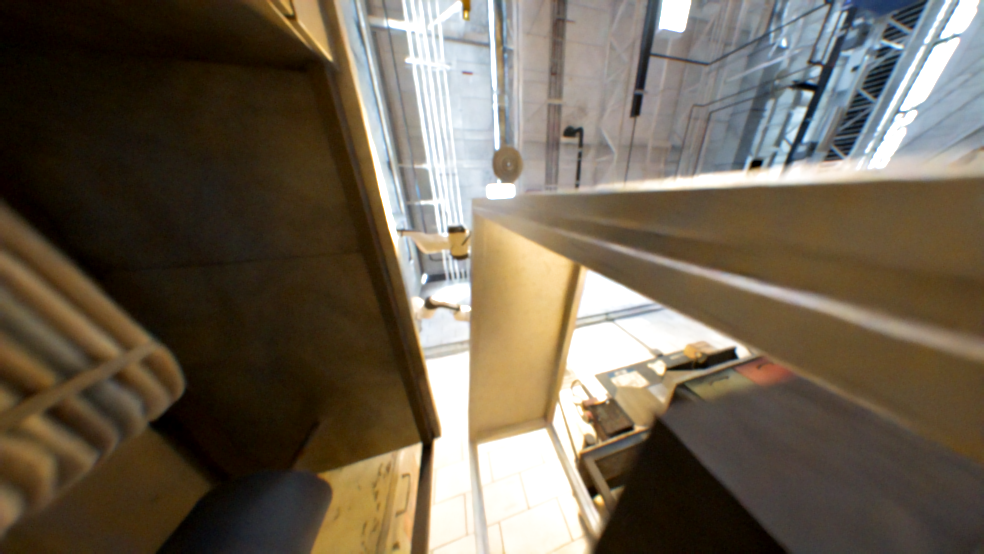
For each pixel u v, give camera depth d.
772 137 7.457
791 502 0.112
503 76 3.591
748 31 5.844
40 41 0.344
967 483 0.129
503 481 1.494
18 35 0.331
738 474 0.122
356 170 0.504
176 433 0.582
